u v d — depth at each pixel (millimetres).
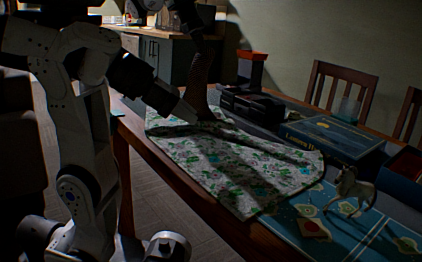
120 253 1044
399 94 1432
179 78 2465
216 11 2592
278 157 701
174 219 1522
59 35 473
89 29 502
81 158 662
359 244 423
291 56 2026
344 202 539
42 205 1429
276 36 2098
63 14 520
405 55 1354
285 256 401
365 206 528
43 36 450
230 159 660
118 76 543
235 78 2578
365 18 1497
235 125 880
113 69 547
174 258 1026
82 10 558
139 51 2796
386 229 459
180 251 1077
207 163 640
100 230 730
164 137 749
